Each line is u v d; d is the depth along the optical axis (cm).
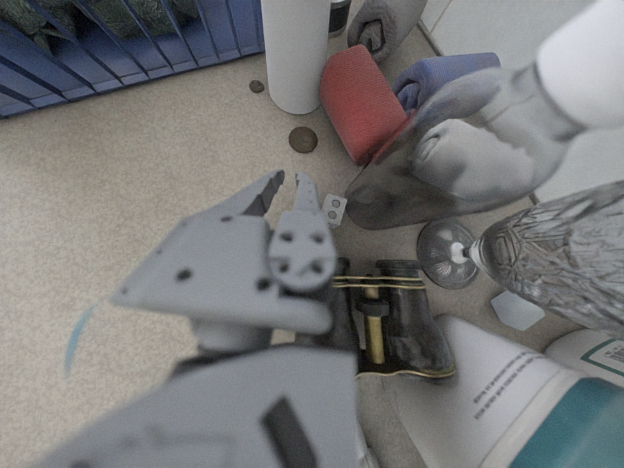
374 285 10.5
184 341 11.6
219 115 14.9
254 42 16.3
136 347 11.1
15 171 12.0
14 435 9.7
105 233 12.1
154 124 14.0
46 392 10.2
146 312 11.6
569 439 6.0
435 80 12.0
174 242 5.1
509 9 14.3
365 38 15.0
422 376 8.5
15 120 12.6
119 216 12.4
